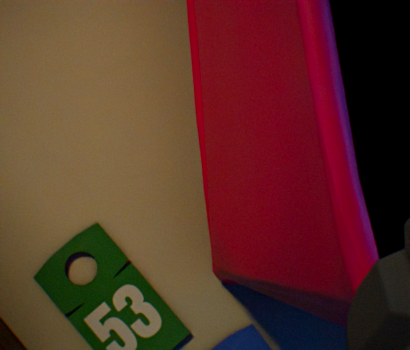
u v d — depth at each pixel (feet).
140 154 1.275
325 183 0.379
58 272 1.247
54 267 1.247
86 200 1.266
